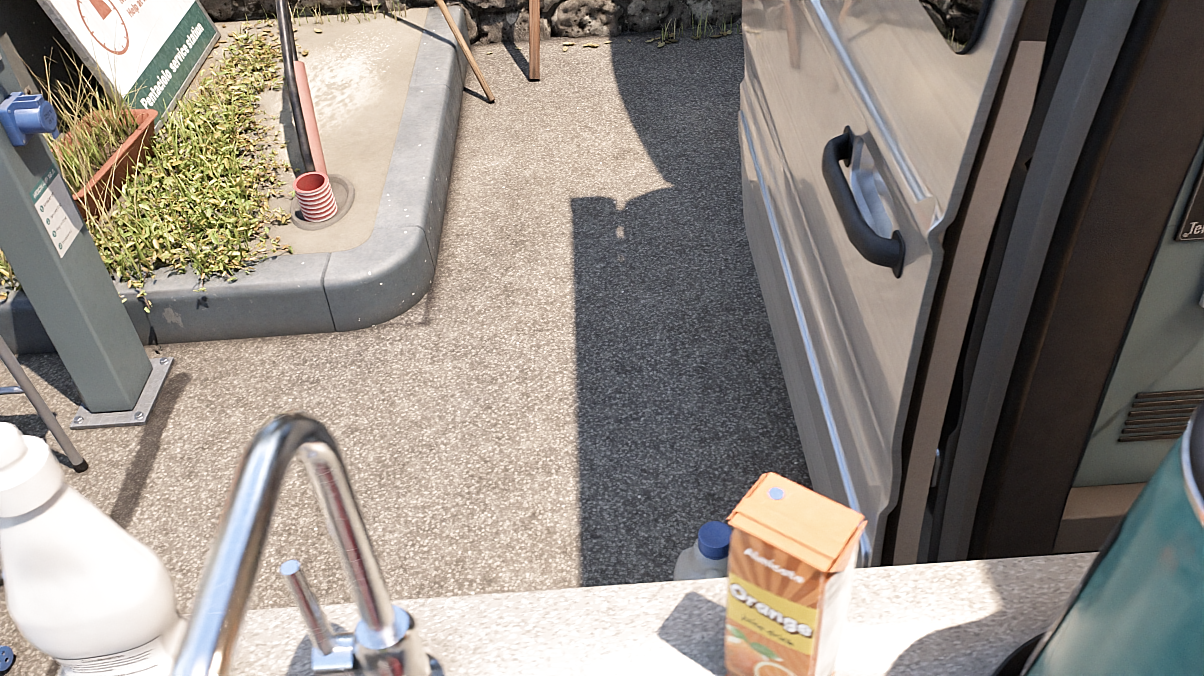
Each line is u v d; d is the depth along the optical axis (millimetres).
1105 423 1144
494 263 2617
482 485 2021
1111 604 334
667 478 2007
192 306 2370
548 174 2953
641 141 3074
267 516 298
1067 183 885
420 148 2814
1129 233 902
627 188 2867
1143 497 331
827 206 1183
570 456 2069
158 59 3083
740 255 2583
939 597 515
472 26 3666
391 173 2715
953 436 1124
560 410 2176
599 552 1875
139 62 2978
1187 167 869
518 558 1875
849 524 406
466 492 2009
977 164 835
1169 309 1037
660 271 2549
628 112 3225
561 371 2274
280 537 1946
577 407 2180
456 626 518
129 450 2156
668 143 3055
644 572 1834
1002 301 997
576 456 2068
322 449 364
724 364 2261
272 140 2868
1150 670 312
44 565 407
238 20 3625
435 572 1861
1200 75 805
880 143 932
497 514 1960
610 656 500
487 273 2585
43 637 430
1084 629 352
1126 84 797
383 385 2272
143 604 434
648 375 2247
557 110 3264
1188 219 960
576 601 526
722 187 2842
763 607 427
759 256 1809
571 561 1862
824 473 1340
